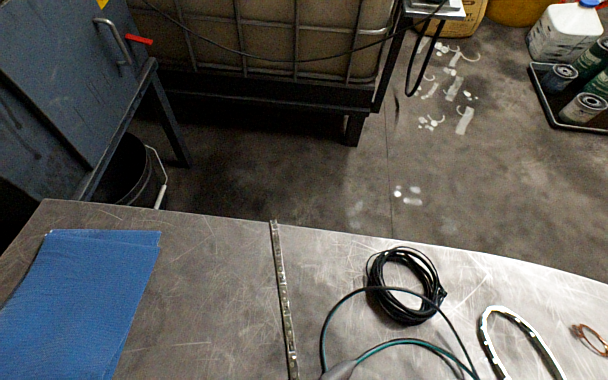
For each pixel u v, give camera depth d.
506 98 1.887
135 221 0.575
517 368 0.479
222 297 0.509
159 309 0.501
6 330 0.488
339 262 0.538
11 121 0.669
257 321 0.492
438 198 1.535
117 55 0.932
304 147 1.684
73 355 0.462
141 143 1.295
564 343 0.498
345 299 0.496
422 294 0.515
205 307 0.502
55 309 0.503
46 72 0.704
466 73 1.998
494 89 1.926
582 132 1.762
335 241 0.557
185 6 1.190
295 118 1.792
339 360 0.469
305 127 1.758
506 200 1.536
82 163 0.872
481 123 1.784
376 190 1.554
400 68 2.019
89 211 0.585
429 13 1.076
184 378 0.461
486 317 0.503
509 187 1.573
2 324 0.493
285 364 0.466
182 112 1.811
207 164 1.625
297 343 0.478
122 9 0.972
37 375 0.457
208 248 0.549
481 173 1.612
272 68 1.368
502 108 1.845
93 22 0.825
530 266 0.544
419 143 1.706
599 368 0.492
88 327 0.483
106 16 0.905
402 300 0.509
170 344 0.479
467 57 2.078
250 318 0.494
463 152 1.679
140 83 1.072
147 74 1.099
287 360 0.468
